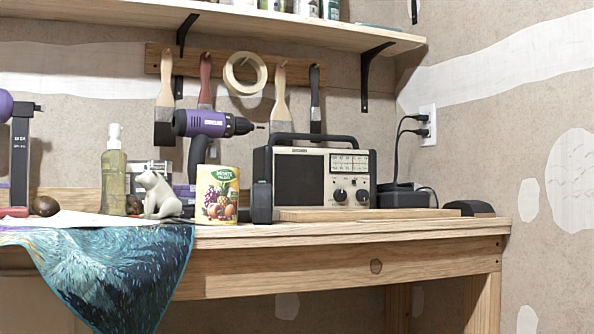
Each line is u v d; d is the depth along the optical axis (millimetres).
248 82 1405
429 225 1064
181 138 1327
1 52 1145
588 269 974
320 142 1425
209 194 902
